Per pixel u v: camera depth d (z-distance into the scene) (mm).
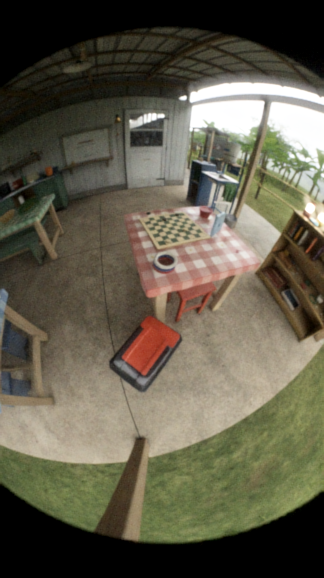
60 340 1207
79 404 894
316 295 1206
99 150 2390
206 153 4970
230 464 621
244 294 1671
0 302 604
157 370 777
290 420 802
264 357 1226
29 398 595
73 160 2245
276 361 1192
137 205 2830
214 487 457
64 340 1214
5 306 696
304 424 720
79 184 2861
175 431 845
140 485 247
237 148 1534
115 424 842
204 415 930
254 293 1689
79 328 1307
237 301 1607
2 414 543
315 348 1235
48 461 427
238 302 1600
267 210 3481
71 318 1357
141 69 746
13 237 1656
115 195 3179
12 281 1545
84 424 793
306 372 1075
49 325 1277
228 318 1478
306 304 1420
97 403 930
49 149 1824
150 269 809
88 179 2865
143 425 864
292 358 1195
